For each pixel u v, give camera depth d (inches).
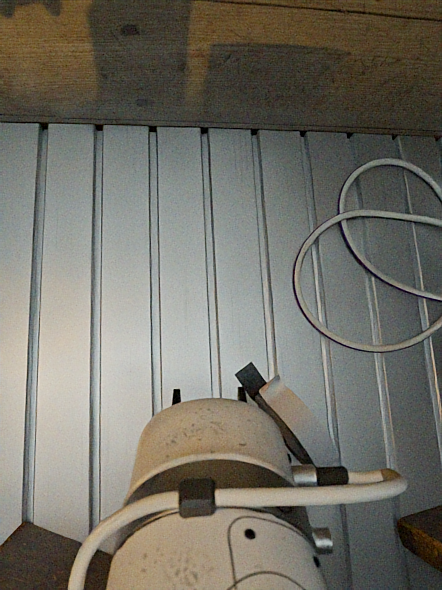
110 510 15.14
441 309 18.60
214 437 7.01
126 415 15.91
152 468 6.17
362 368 17.54
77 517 14.94
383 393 17.72
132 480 6.97
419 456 17.06
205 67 15.27
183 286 17.27
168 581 4.42
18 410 15.44
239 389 9.22
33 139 17.77
